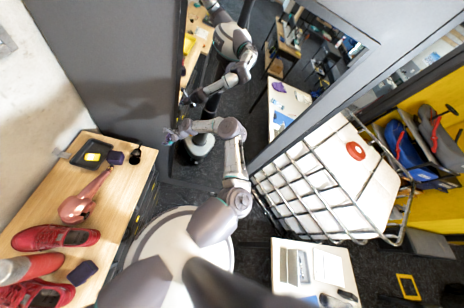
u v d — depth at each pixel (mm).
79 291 584
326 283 1211
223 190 470
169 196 1769
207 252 337
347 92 599
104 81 669
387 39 447
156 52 543
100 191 746
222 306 108
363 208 1173
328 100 638
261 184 1910
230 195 422
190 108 730
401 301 1928
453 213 1850
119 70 617
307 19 414
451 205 1879
